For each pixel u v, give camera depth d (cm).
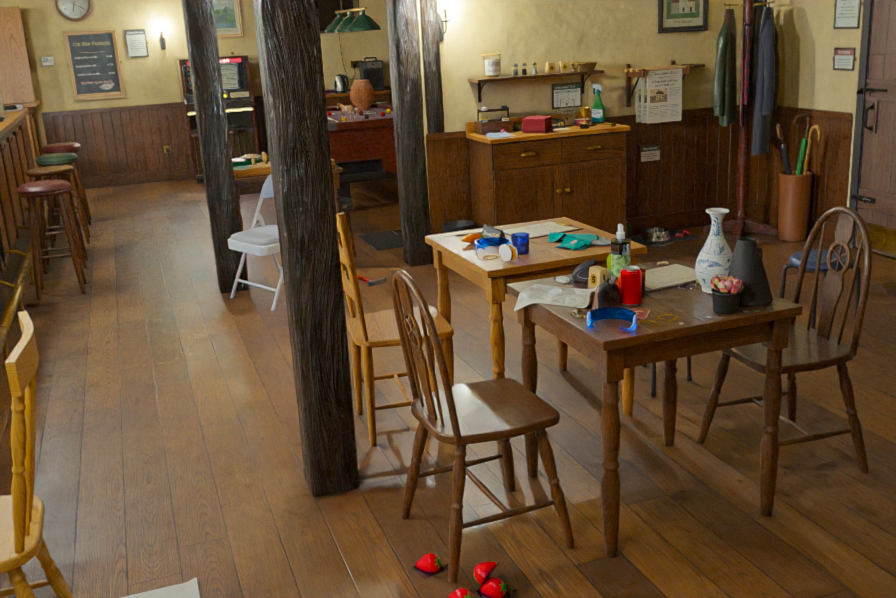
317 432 330.1
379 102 1024.0
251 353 493.2
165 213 906.1
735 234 675.7
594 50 659.9
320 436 330.9
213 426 403.2
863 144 615.2
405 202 640.8
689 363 422.0
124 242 784.9
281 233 317.6
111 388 454.3
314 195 308.6
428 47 617.3
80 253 697.1
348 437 334.8
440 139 637.7
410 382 302.4
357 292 355.7
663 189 708.5
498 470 349.4
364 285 612.1
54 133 1060.4
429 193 644.8
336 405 329.9
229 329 535.7
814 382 414.5
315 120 302.6
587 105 668.8
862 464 331.5
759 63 651.0
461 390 308.4
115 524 325.7
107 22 1050.1
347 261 351.1
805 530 298.2
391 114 924.0
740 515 309.1
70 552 309.3
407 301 273.2
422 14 610.3
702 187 720.0
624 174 641.8
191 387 449.8
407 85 618.7
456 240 396.6
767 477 302.5
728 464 344.2
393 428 391.1
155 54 1075.7
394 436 383.4
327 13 1119.2
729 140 717.9
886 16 581.7
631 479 337.1
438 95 628.0
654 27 671.4
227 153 589.8
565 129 630.6
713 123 708.8
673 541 296.1
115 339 529.1
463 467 277.8
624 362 272.8
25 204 831.2
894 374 418.4
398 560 294.1
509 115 650.3
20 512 220.2
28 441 224.4
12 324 568.9
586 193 636.1
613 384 271.9
